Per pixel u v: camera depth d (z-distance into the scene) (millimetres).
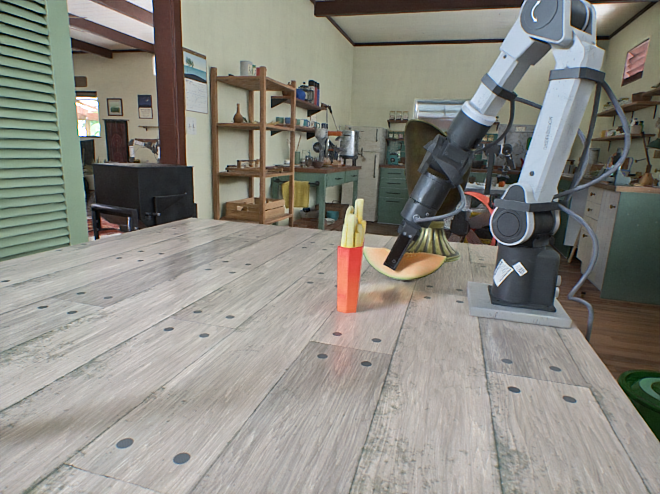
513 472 321
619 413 402
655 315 3082
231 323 569
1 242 1129
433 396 417
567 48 551
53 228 1267
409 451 339
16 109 1139
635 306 3258
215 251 955
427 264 774
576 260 4689
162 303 630
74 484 292
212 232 1164
